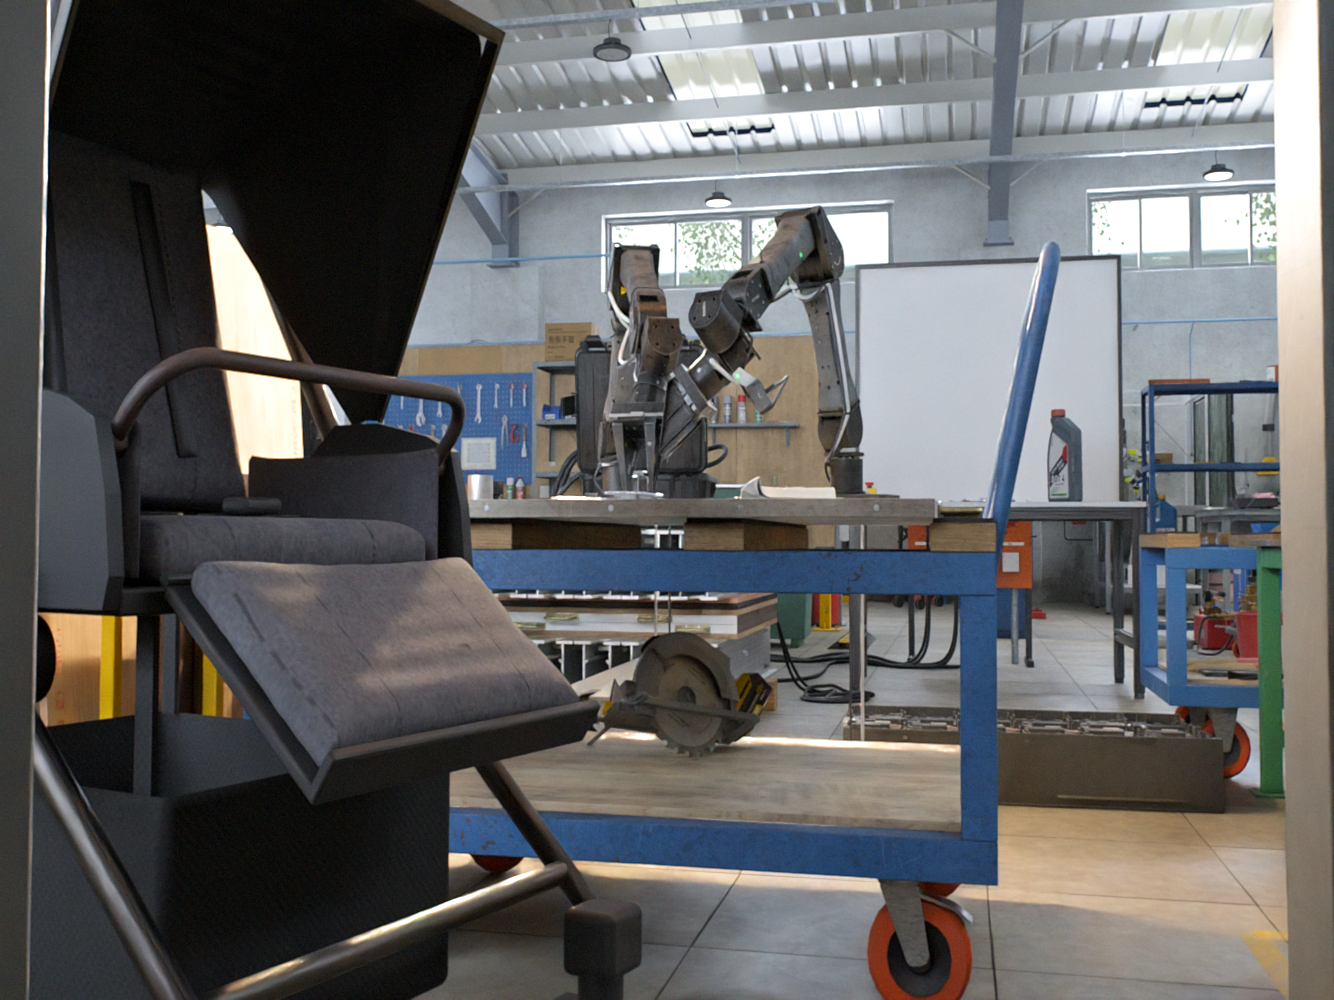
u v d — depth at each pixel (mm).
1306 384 340
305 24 1425
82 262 1308
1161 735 3455
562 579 1940
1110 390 6498
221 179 1571
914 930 1870
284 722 961
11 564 171
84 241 1316
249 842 1070
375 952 1048
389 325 1442
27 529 174
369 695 987
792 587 1864
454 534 1349
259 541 1123
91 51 1359
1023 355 1867
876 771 2254
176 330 1392
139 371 1337
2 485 169
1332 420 323
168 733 1505
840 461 2401
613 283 2467
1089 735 3376
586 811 1971
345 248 1468
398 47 1440
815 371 10783
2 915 169
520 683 1144
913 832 1847
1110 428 6491
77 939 1041
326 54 1481
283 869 1102
